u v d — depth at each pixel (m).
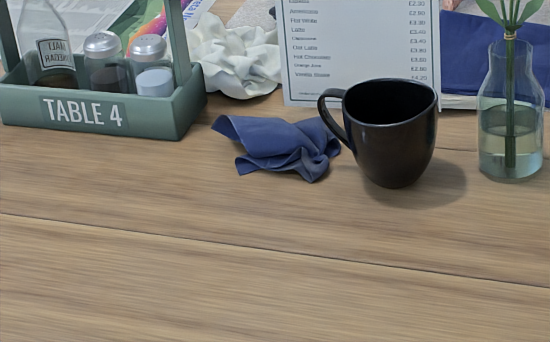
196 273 0.987
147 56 1.146
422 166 1.038
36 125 1.210
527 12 1.001
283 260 0.990
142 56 1.147
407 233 1.004
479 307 0.917
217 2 1.413
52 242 1.044
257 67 1.218
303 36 1.140
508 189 1.041
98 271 1.003
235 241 1.019
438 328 0.902
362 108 1.069
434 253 0.978
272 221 1.037
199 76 1.192
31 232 1.060
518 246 0.974
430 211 1.026
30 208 1.092
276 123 1.114
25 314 0.966
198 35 1.301
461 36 1.247
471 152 1.095
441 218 1.016
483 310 0.914
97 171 1.132
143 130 1.168
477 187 1.048
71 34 1.380
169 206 1.072
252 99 1.215
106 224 1.059
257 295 0.956
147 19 1.393
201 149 1.146
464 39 1.243
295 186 1.078
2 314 0.969
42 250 1.036
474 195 1.039
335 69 1.148
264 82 1.236
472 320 0.906
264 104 1.205
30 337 0.941
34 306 0.973
